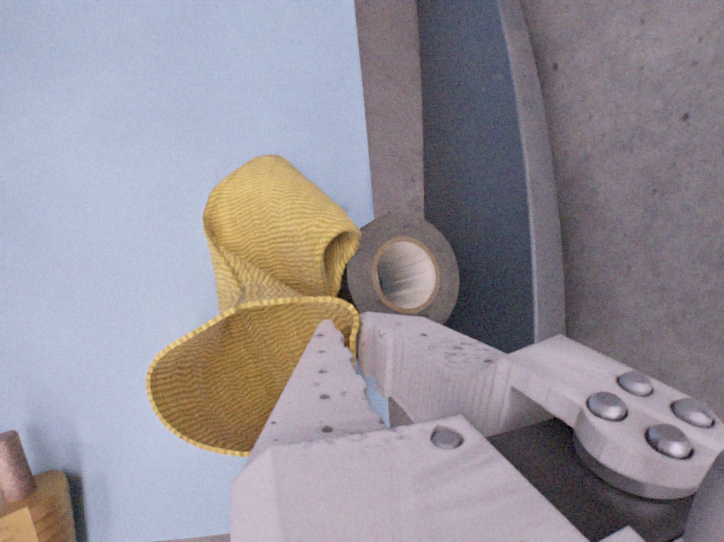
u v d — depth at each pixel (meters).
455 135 0.194
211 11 0.182
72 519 0.116
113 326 0.145
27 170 0.137
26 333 0.129
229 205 0.166
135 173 0.157
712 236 0.097
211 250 0.149
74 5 0.152
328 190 0.194
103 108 0.154
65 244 0.141
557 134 0.167
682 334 0.105
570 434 0.051
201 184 0.169
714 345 0.094
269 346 0.152
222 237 0.165
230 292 0.132
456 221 0.188
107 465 0.134
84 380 0.137
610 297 0.135
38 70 0.142
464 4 0.191
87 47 0.153
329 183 0.194
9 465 0.103
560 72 0.164
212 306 0.163
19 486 0.105
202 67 0.176
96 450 0.134
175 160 0.166
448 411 0.077
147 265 0.155
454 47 0.200
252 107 0.184
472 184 0.178
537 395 0.054
